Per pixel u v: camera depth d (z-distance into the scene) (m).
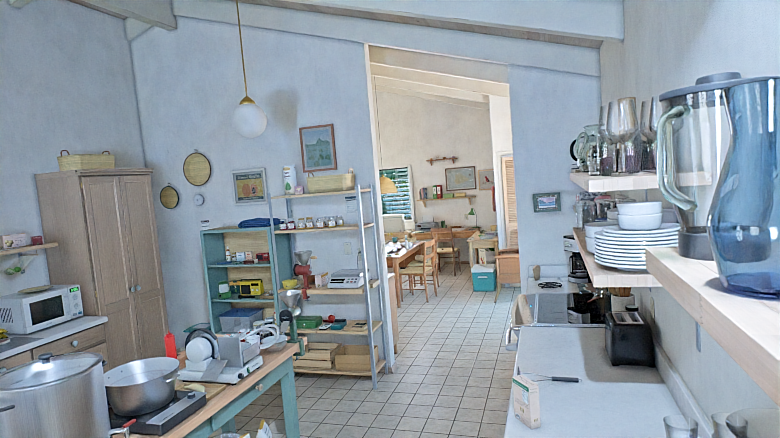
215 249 5.033
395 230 9.957
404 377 4.601
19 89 4.150
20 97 4.154
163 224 5.413
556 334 2.763
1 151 3.985
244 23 4.796
